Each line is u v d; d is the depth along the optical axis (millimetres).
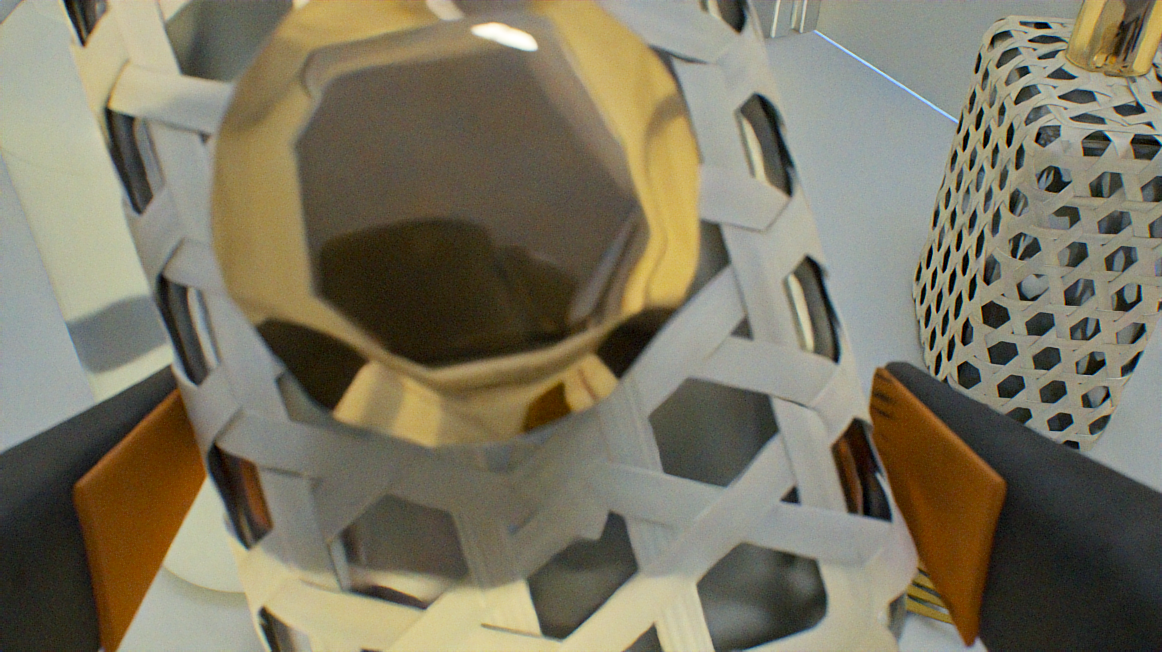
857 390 102
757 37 103
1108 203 341
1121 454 416
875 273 514
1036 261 359
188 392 98
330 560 94
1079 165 334
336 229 59
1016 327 377
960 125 446
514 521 93
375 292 59
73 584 85
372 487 92
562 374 60
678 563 95
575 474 92
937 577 101
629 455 93
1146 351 470
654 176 60
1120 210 342
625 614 95
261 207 59
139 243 96
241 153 58
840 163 603
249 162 58
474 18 59
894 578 98
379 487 92
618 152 60
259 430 93
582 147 60
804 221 100
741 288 95
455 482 92
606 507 93
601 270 60
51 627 81
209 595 351
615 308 60
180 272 94
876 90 684
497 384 60
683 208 60
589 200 60
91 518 86
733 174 95
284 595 95
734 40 97
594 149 60
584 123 60
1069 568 78
